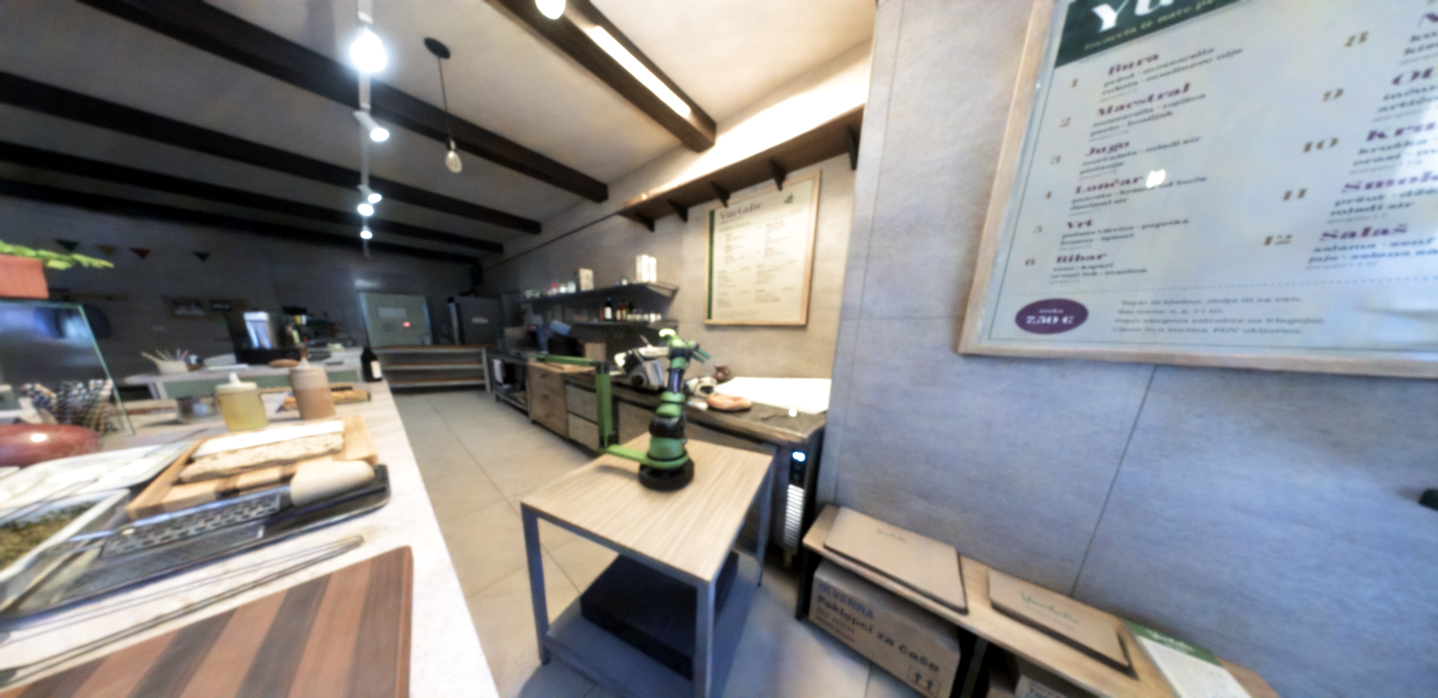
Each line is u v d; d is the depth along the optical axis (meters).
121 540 0.392
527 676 0.795
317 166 2.275
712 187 1.673
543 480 1.803
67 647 0.277
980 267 0.730
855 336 0.965
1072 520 0.708
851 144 1.234
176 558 0.370
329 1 1.145
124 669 0.240
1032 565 0.765
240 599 0.328
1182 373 0.583
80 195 2.954
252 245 4.264
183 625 0.299
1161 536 0.626
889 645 0.770
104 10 1.081
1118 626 0.656
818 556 1.034
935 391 0.846
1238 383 0.546
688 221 2.035
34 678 0.253
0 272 0.597
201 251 3.981
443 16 1.193
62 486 0.557
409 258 5.523
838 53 1.317
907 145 0.809
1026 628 0.648
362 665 0.247
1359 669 0.511
